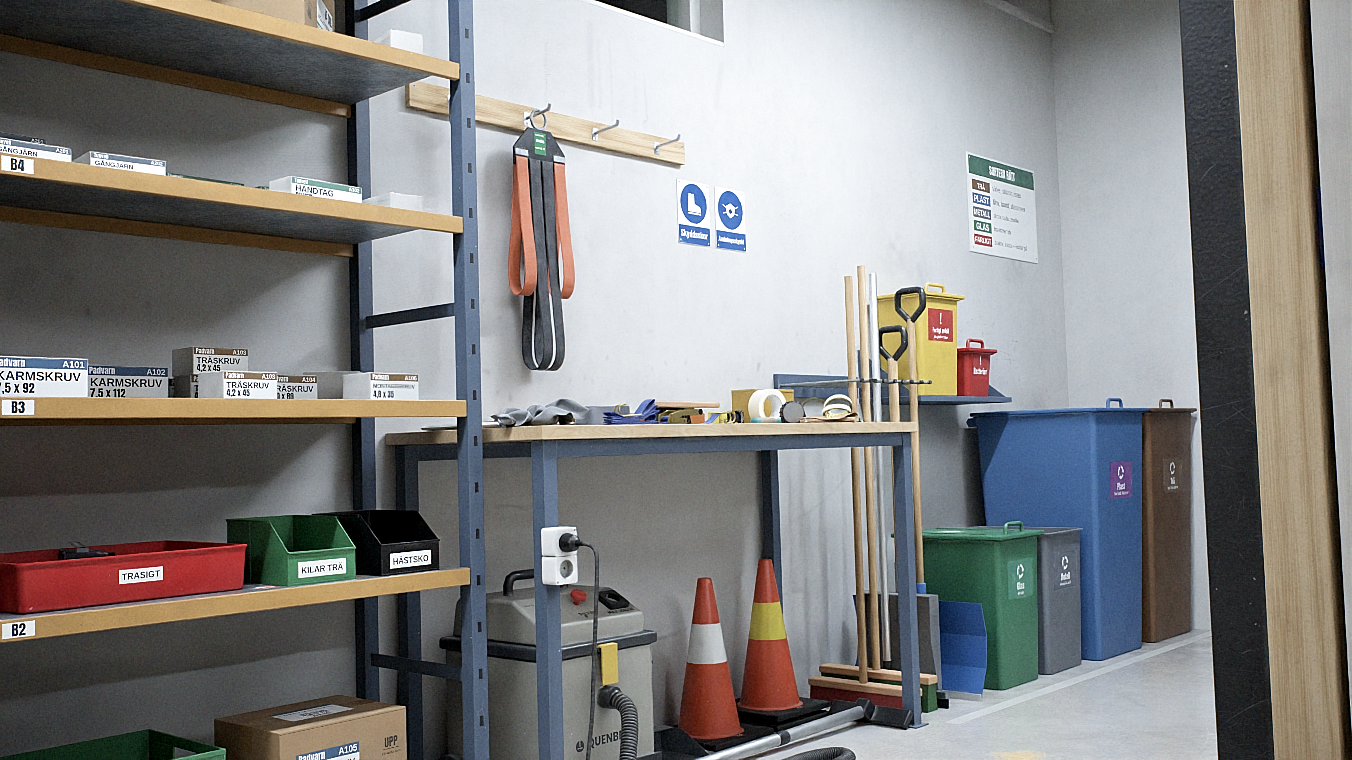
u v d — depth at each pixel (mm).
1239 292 1275
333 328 3038
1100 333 5783
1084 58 5860
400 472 3104
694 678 3667
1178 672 4489
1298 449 1220
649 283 3854
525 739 2886
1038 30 5873
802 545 4337
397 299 3178
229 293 2847
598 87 3742
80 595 2178
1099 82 5809
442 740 3200
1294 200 1227
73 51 2598
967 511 5154
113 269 2659
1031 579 4427
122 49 2617
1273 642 1232
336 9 3096
